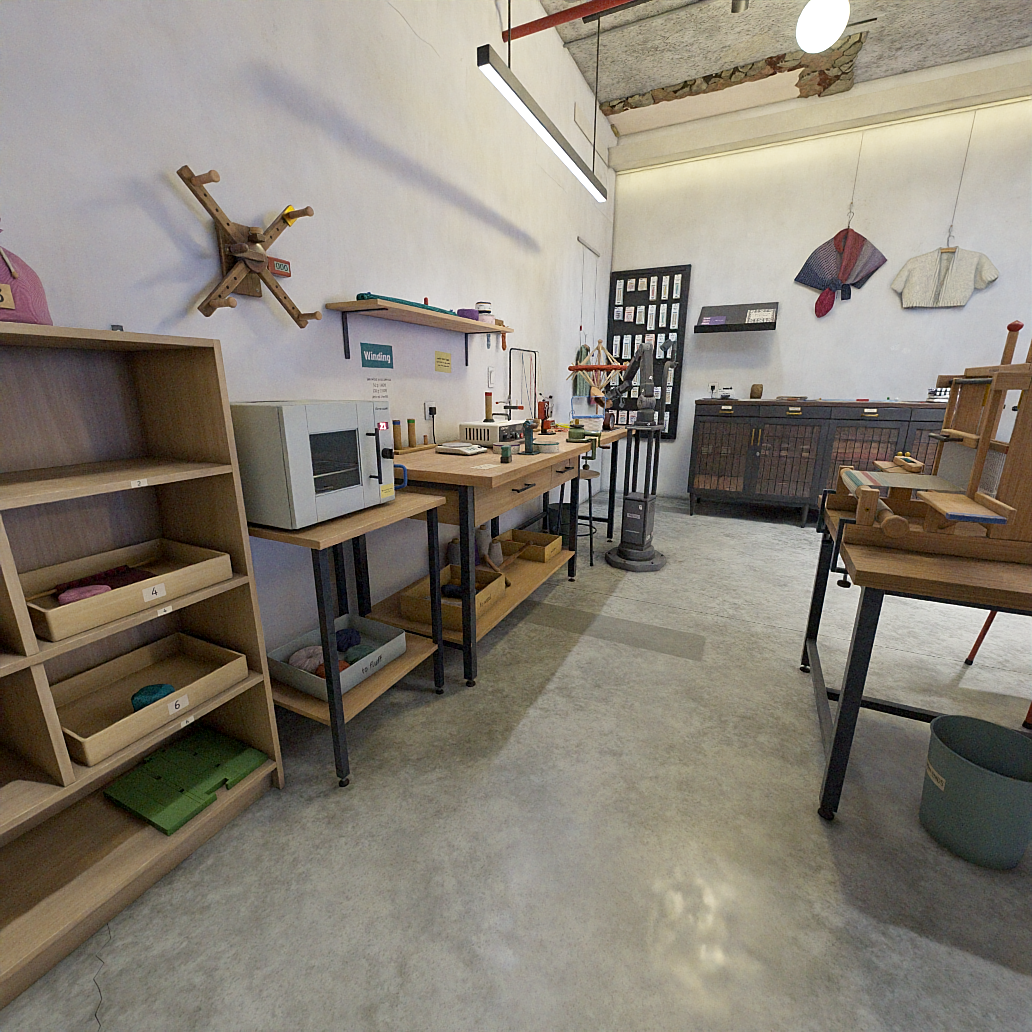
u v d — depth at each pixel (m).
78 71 1.132
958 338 3.903
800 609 2.624
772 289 4.369
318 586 1.298
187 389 1.206
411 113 2.123
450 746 1.629
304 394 1.796
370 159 1.947
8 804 0.932
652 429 2.968
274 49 1.543
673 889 1.169
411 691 1.920
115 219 1.228
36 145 1.084
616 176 4.705
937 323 3.938
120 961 1.022
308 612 1.934
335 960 1.024
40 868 1.113
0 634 0.929
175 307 1.374
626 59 3.538
